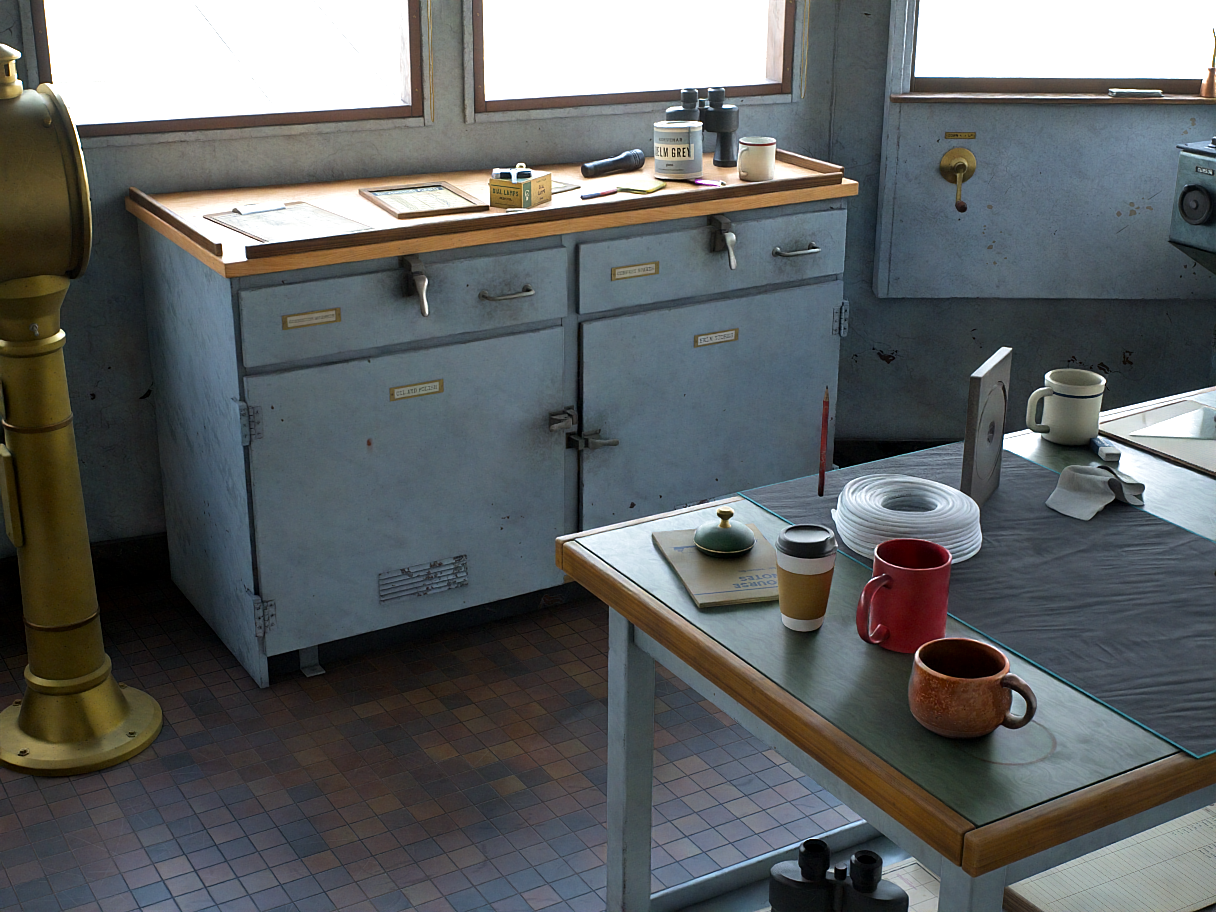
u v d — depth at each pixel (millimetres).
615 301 3582
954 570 1972
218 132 3659
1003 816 1495
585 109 3965
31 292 2905
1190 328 4434
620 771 2124
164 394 3697
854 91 4211
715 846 2946
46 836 2962
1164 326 4432
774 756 3226
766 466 3945
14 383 2982
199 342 3393
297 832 2978
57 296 2951
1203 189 3794
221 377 3306
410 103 3809
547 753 3231
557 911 2771
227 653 3602
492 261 3399
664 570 1969
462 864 2892
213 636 3675
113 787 3110
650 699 2099
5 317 2932
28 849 2925
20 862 2889
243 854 2915
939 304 4409
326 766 3183
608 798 2167
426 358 3392
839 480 2232
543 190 3582
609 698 2114
